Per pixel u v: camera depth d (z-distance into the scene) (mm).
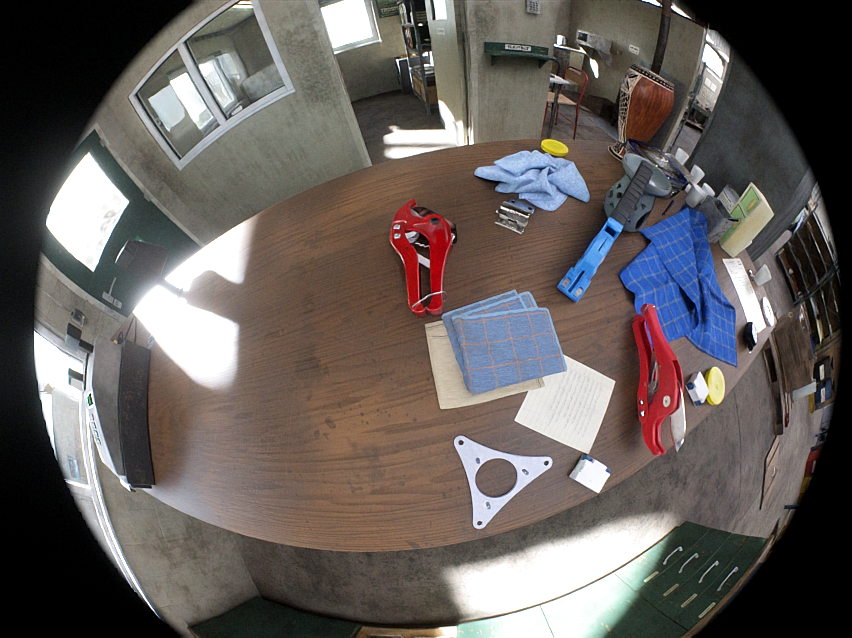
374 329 334
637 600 321
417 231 358
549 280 336
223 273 421
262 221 462
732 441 773
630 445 241
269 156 1282
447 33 932
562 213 380
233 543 857
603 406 266
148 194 742
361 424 290
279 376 322
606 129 2093
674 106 1194
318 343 335
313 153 1421
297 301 365
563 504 228
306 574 841
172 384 337
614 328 300
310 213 441
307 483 264
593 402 270
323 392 309
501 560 857
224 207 1462
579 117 2211
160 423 304
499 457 257
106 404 170
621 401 264
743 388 885
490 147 468
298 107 1040
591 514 885
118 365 245
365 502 253
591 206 384
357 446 280
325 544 229
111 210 1407
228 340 356
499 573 823
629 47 1073
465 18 695
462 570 853
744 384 892
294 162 1424
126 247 225
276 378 322
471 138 1676
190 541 527
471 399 285
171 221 1058
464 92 1323
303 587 791
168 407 318
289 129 1163
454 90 1408
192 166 969
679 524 684
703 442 864
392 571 870
